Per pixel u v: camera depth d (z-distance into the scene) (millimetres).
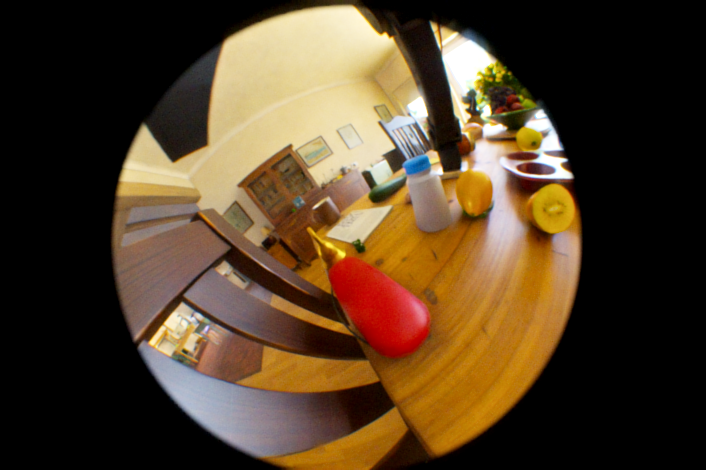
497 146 196
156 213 668
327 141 2004
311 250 2038
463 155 293
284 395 52
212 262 93
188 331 1795
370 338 78
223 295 86
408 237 191
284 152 1564
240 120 1183
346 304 115
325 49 635
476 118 362
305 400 57
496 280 67
